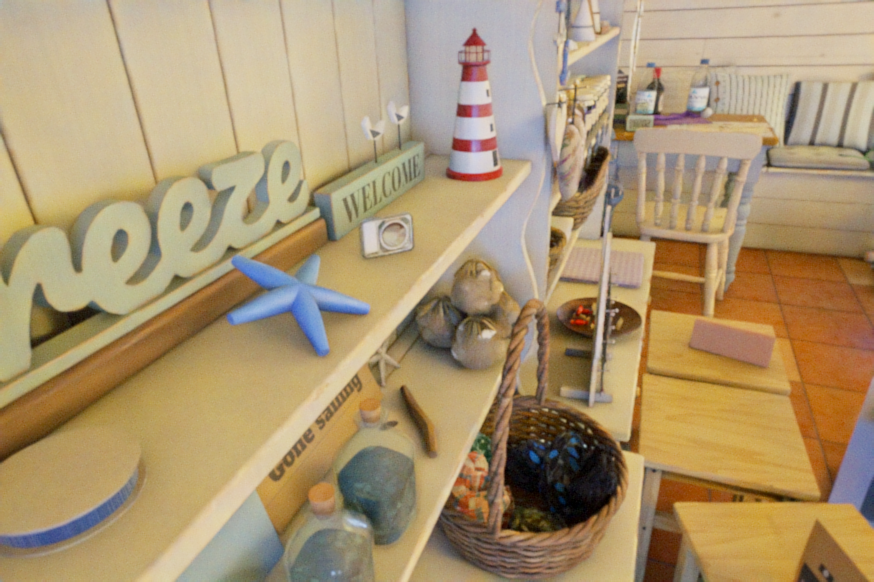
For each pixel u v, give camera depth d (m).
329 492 0.500
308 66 0.660
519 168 0.854
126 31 0.442
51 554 0.274
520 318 0.799
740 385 1.479
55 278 0.348
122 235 0.393
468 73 0.762
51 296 0.347
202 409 0.366
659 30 3.465
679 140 2.216
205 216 0.454
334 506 0.508
